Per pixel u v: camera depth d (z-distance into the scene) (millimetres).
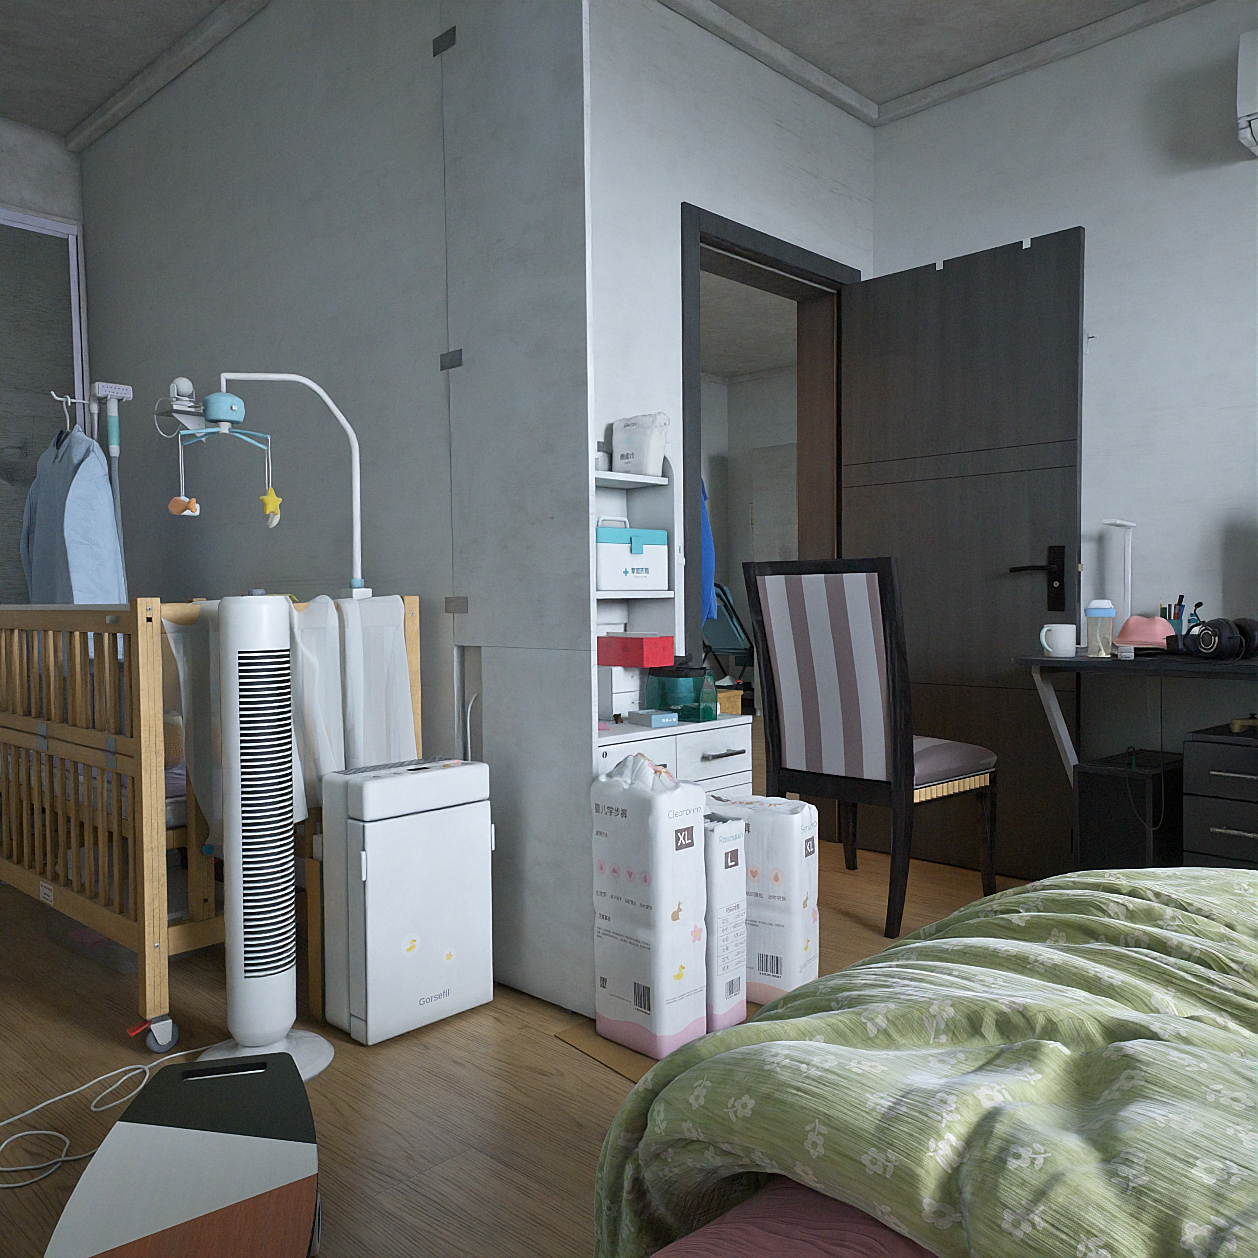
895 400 3714
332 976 2298
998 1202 542
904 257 3924
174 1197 1519
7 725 2783
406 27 2681
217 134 3396
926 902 3218
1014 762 3461
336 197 2935
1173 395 3311
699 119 3279
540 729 2421
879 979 785
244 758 2070
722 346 7639
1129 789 2828
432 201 2635
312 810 2461
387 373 2797
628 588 2805
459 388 2585
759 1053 694
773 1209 675
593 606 2298
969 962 816
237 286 3348
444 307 2617
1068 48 3453
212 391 3494
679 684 2766
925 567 3655
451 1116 1933
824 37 3448
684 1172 740
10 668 2768
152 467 3839
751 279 3722
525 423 2421
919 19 3356
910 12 3315
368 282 2843
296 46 3046
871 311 3768
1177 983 793
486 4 2463
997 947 819
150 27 3368
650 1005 2144
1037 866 3422
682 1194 764
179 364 3655
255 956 2110
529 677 2441
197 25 3339
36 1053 2243
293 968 2147
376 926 2213
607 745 2402
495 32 2445
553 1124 1898
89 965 2769
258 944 2110
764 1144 643
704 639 8645
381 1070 2123
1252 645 2732
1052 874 3389
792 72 3557
